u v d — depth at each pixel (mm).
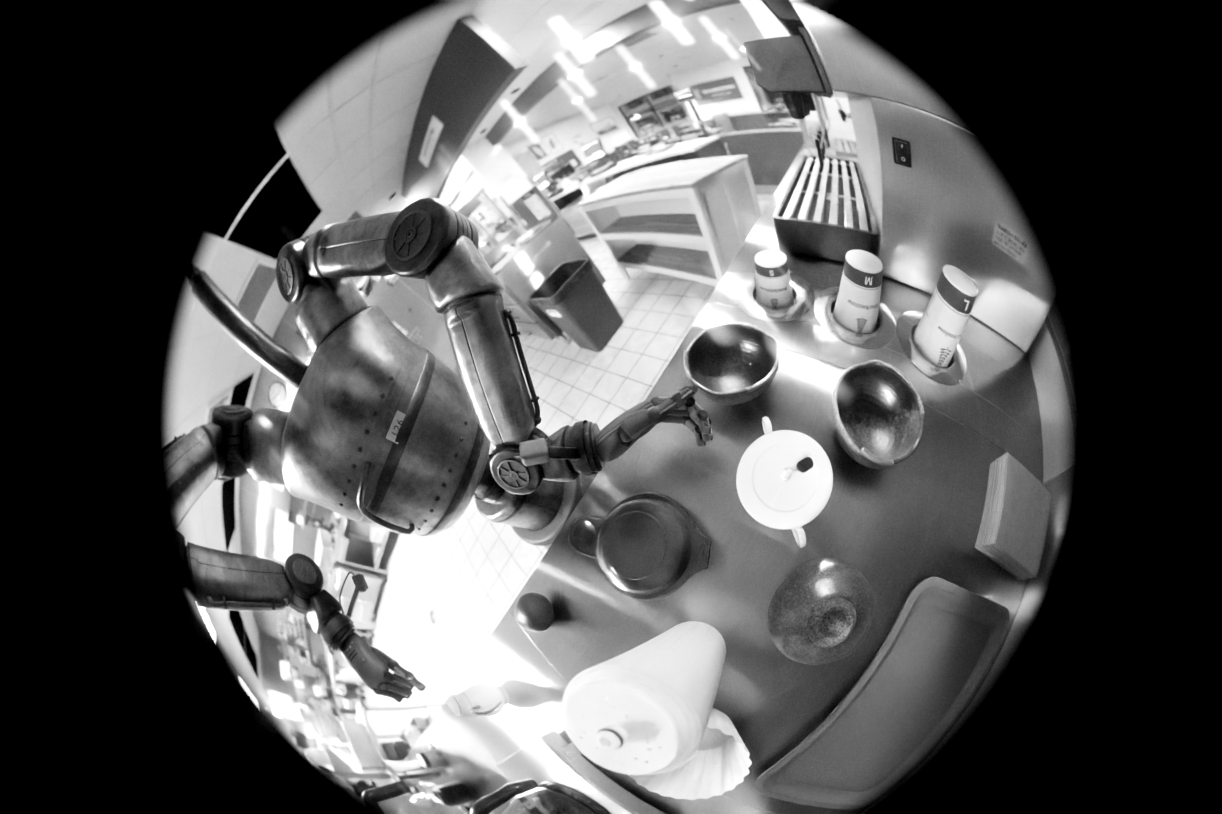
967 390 148
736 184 1015
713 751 134
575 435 286
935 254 150
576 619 317
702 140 1544
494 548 1655
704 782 84
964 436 141
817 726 99
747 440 325
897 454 182
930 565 125
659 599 285
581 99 2880
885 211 180
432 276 203
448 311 220
